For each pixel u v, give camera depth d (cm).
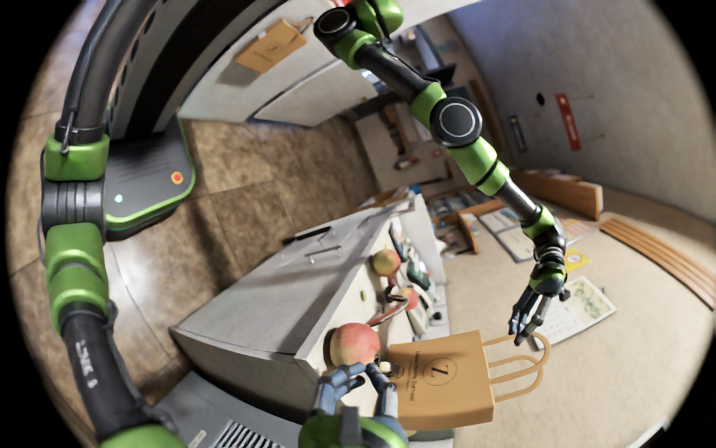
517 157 329.3
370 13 29.8
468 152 34.9
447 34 303.9
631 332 23.4
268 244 129.2
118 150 31.7
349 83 136.9
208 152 96.5
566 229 104.6
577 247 83.8
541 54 128.7
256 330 37.8
